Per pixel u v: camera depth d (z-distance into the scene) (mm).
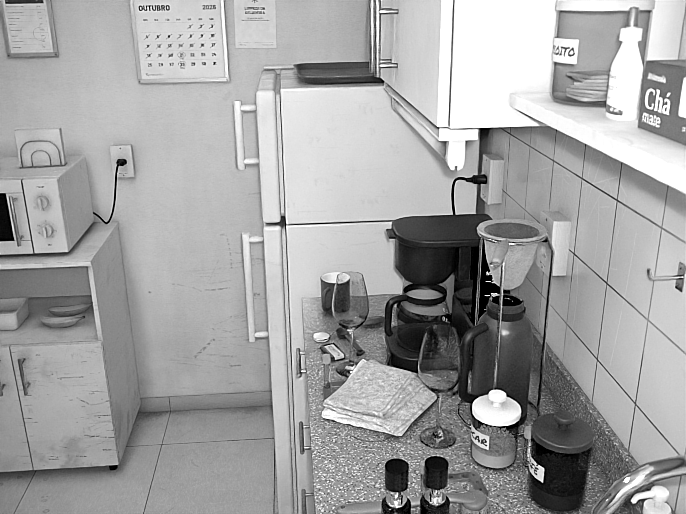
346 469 1284
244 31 2575
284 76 2121
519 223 1354
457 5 954
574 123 778
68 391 2527
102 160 2695
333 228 1997
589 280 1322
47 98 2602
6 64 2551
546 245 1437
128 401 2831
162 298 2906
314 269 2035
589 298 1326
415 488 1232
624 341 1191
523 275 1311
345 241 2013
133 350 2953
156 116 2655
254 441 2865
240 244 2853
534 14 966
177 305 2922
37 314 2693
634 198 1137
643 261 1116
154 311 2923
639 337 1139
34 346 2458
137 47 2553
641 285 1126
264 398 3095
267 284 2042
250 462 2738
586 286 1337
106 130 2658
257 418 3020
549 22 971
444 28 966
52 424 2568
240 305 2944
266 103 1864
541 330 1591
